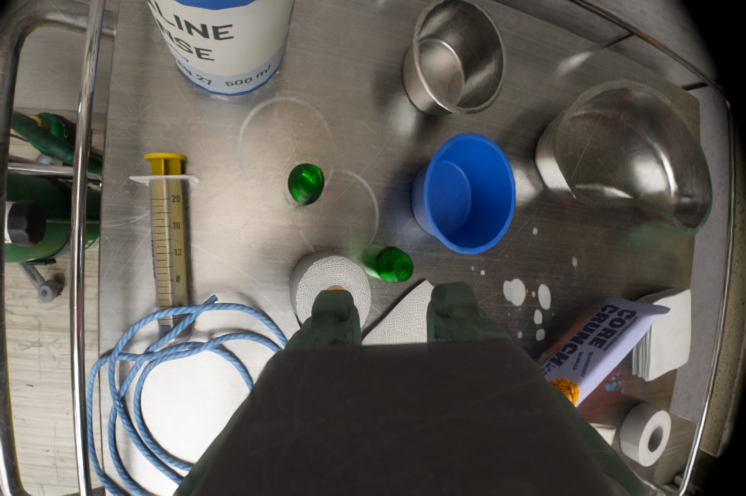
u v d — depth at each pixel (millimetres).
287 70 240
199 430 248
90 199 576
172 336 214
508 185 246
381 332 267
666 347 329
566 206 306
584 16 338
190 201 233
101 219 221
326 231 257
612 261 325
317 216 254
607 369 265
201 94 228
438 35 258
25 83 640
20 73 585
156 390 238
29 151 902
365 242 264
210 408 248
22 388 948
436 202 274
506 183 247
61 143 239
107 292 225
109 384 219
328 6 242
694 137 291
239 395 252
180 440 245
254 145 240
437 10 227
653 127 311
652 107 288
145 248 229
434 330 136
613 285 328
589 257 317
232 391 251
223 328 245
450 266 283
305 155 248
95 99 753
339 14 245
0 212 186
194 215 234
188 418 245
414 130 266
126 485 238
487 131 280
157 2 135
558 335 316
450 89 269
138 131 221
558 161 252
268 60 200
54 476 988
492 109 280
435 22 242
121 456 236
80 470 185
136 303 230
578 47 296
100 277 224
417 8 258
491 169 253
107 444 233
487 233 252
